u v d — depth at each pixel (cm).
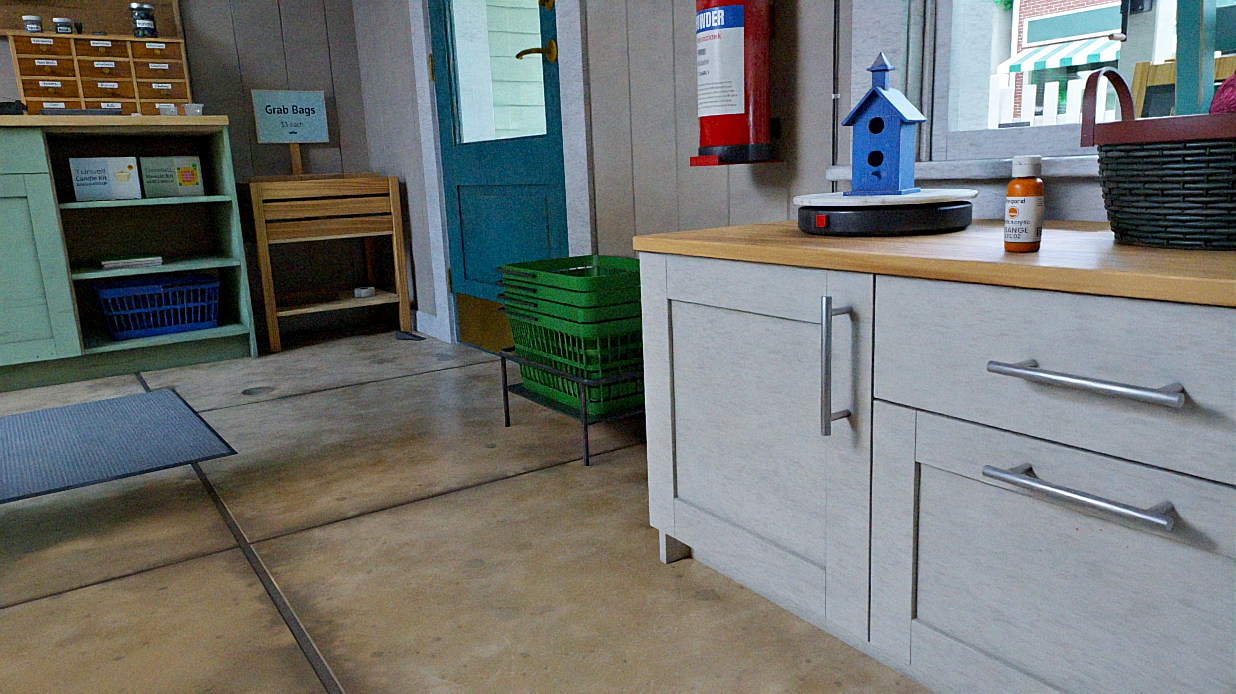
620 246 239.2
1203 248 87.2
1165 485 76.9
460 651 125.0
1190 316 73.2
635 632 127.8
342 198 357.3
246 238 357.3
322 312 399.1
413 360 320.2
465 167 316.1
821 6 168.8
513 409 248.9
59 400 284.2
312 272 395.5
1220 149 83.0
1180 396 71.1
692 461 136.1
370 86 385.3
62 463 217.3
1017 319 86.0
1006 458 89.4
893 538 103.4
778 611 132.0
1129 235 94.3
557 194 263.9
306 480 198.4
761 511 124.0
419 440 224.1
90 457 221.0
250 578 151.1
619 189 235.5
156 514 182.5
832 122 169.4
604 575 145.9
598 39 233.2
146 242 355.4
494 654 123.8
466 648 125.7
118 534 173.1
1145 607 80.8
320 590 145.4
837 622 113.4
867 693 111.3
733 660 119.7
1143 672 82.0
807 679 114.7
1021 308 85.5
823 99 171.7
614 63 228.7
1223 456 72.8
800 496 116.8
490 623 132.2
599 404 201.3
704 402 131.2
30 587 152.2
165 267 316.1
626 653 122.5
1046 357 84.2
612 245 242.4
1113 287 76.8
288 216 342.4
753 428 122.7
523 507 176.7
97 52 320.5
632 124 226.1
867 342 102.2
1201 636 77.2
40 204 291.5
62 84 316.3
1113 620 83.5
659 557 151.6
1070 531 85.7
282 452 219.6
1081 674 87.1
